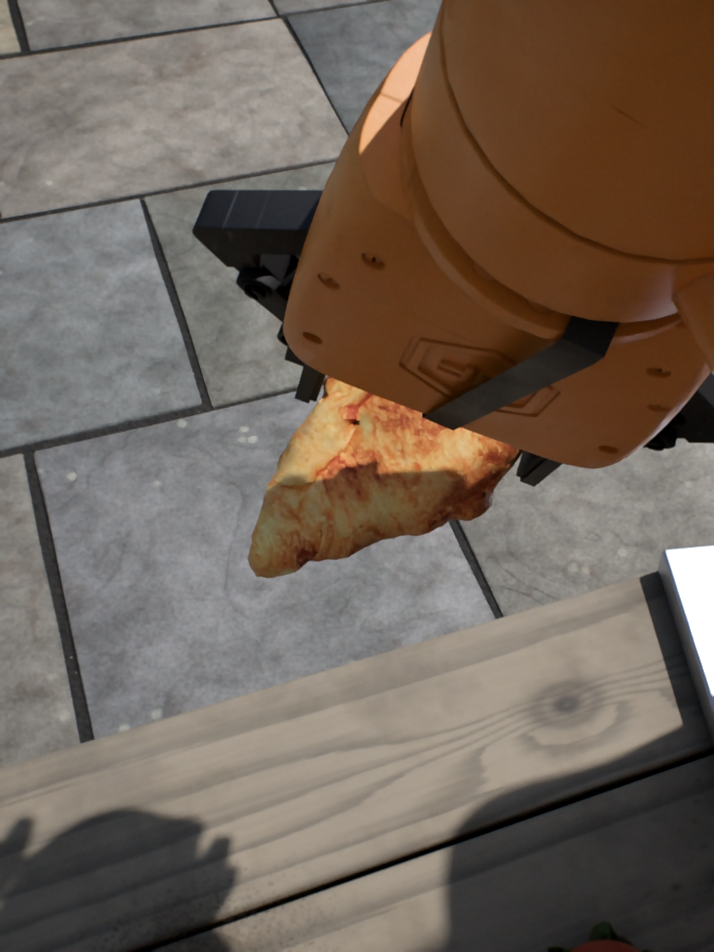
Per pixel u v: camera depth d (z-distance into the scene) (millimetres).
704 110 157
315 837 527
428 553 1697
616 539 1730
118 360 1913
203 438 1815
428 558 1692
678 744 564
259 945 496
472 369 288
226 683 1550
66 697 1527
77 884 509
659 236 191
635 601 615
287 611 1624
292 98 2403
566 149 178
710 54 146
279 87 2426
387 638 1604
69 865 514
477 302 235
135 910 503
